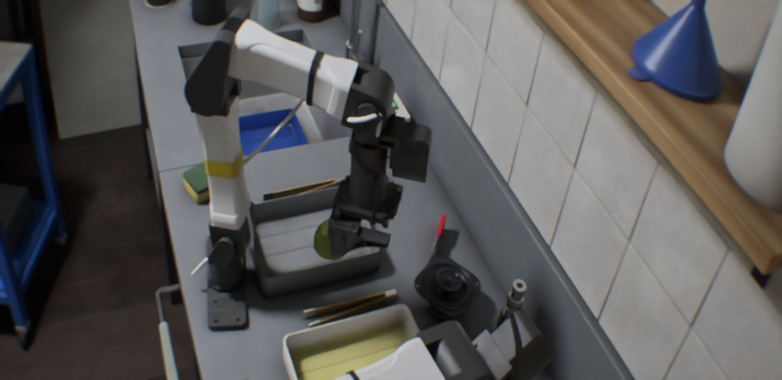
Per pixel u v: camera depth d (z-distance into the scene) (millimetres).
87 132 2953
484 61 1332
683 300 908
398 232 1430
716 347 856
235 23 1009
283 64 984
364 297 1281
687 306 901
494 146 1339
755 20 738
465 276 1303
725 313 835
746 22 752
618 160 1004
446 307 1243
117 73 2864
